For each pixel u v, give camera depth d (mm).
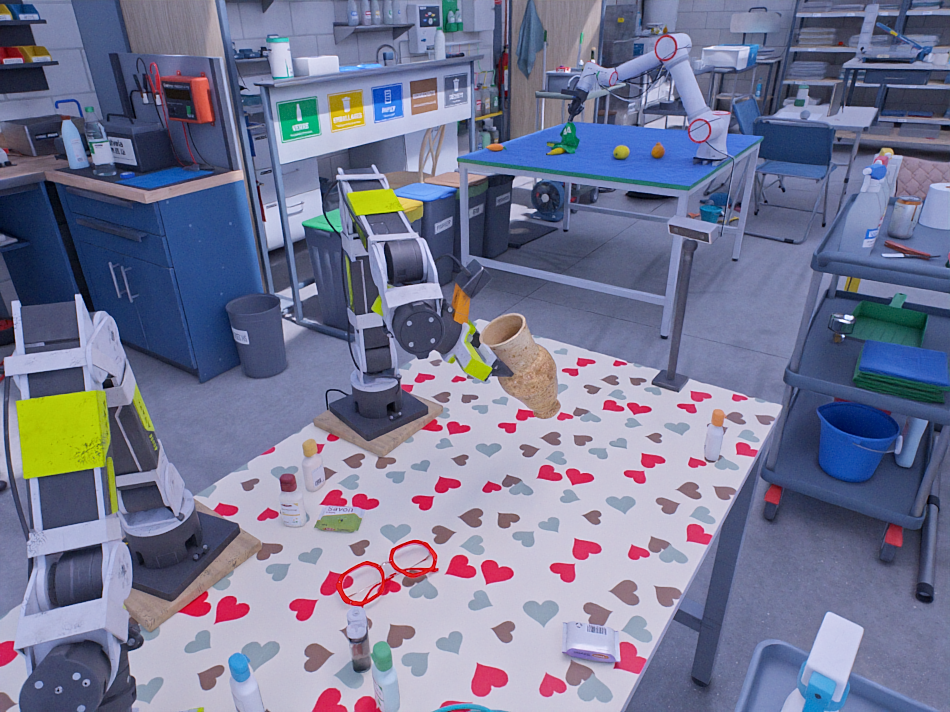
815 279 1802
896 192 4450
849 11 8254
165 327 2992
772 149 4670
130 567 668
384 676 728
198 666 814
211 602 900
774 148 4649
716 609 1534
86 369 641
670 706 1617
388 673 730
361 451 1197
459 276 907
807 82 8763
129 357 3296
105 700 623
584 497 1074
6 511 2298
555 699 765
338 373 3110
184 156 3121
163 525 891
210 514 1030
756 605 1879
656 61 3378
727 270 4188
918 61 6746
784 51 9298
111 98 3729
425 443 1215
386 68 3531
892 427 2052
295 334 3491
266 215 4218
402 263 839
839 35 8880
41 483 625
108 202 2769
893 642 1767
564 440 1215
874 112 5217
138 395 782
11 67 3270
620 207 5516
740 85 9772
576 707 756
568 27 6221
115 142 2917
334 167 5468
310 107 3282
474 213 4100
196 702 772
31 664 582
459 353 884
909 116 8392
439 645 832
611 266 4294
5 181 2876
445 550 976
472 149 4531
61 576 612
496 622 861
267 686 788
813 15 8444
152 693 784
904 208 1916
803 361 2047
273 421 2759
